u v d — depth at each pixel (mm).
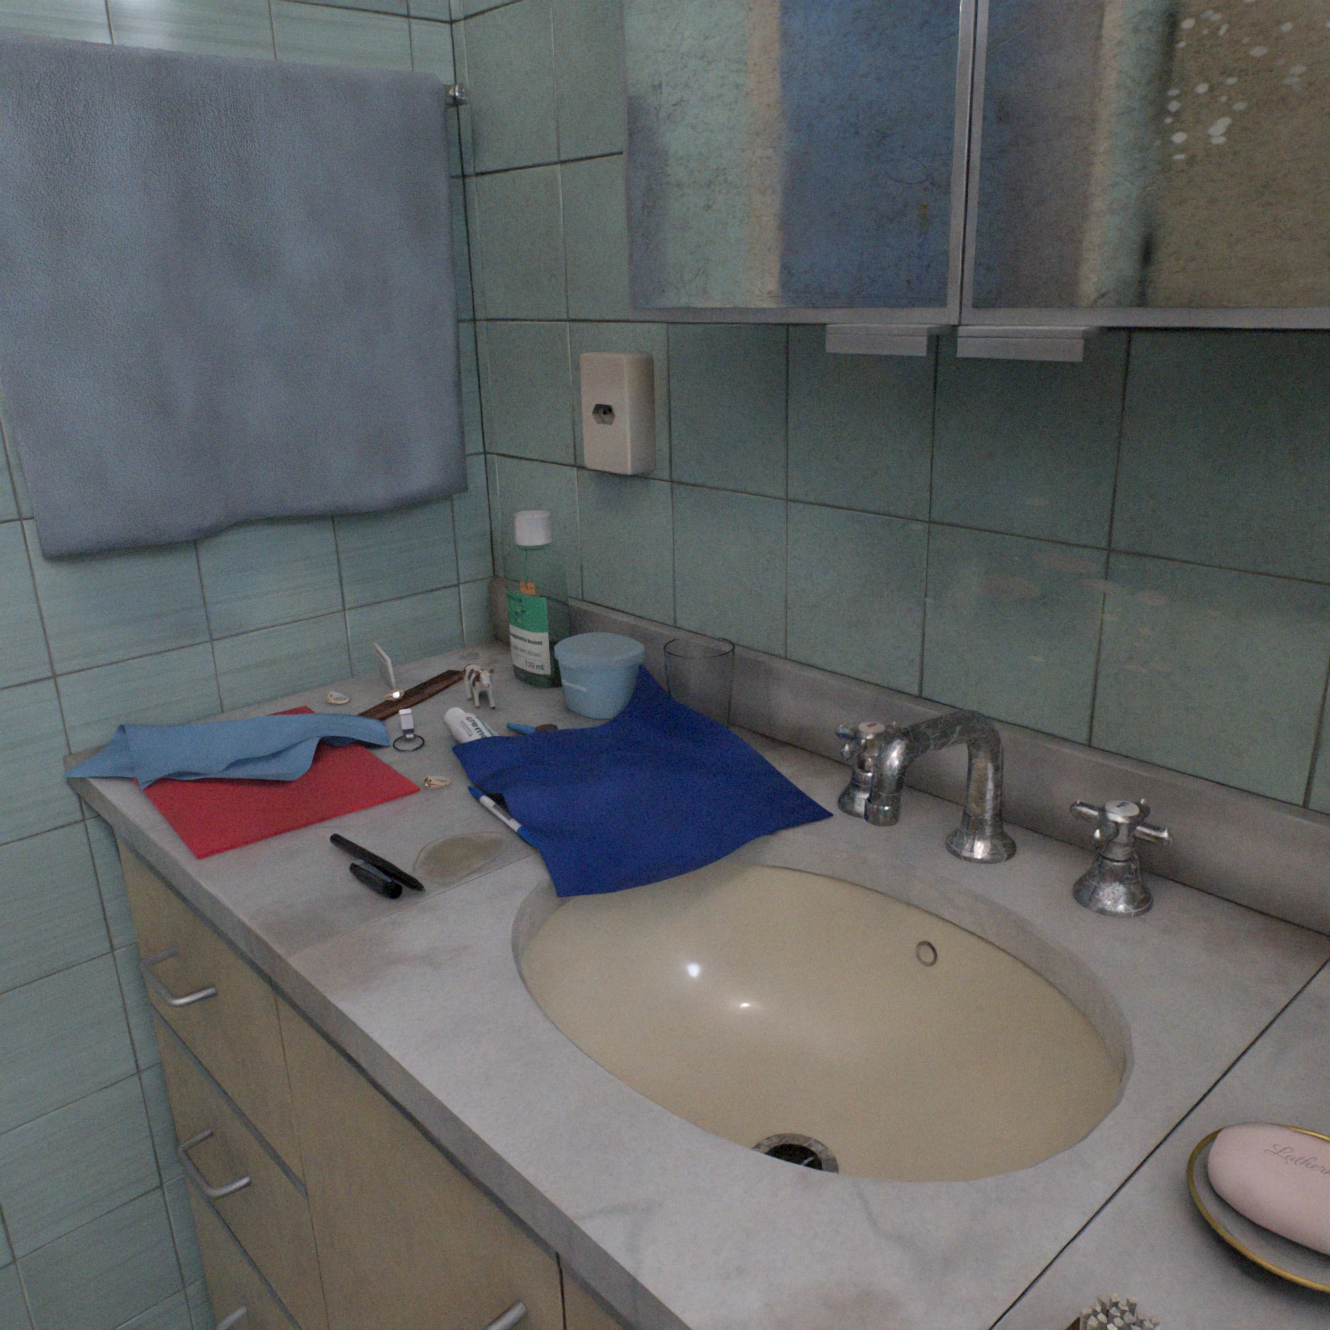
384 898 820
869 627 988
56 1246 1217
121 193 964
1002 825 853
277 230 1071
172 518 1042
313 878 851
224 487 1101
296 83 1049
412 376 1181
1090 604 830
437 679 1260
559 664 1154
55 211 941
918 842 877
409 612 1340
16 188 922
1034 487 841
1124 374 772
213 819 943
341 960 747
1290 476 710
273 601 1223
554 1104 610
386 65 1178
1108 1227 522
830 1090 848
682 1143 580
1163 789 798
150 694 1156
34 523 1050
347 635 1294
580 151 1115
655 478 1149
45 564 1064
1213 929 751
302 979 734
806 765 1019
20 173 921
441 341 1210
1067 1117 726
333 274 1101
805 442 992
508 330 1270
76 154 940
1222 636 765
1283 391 701
